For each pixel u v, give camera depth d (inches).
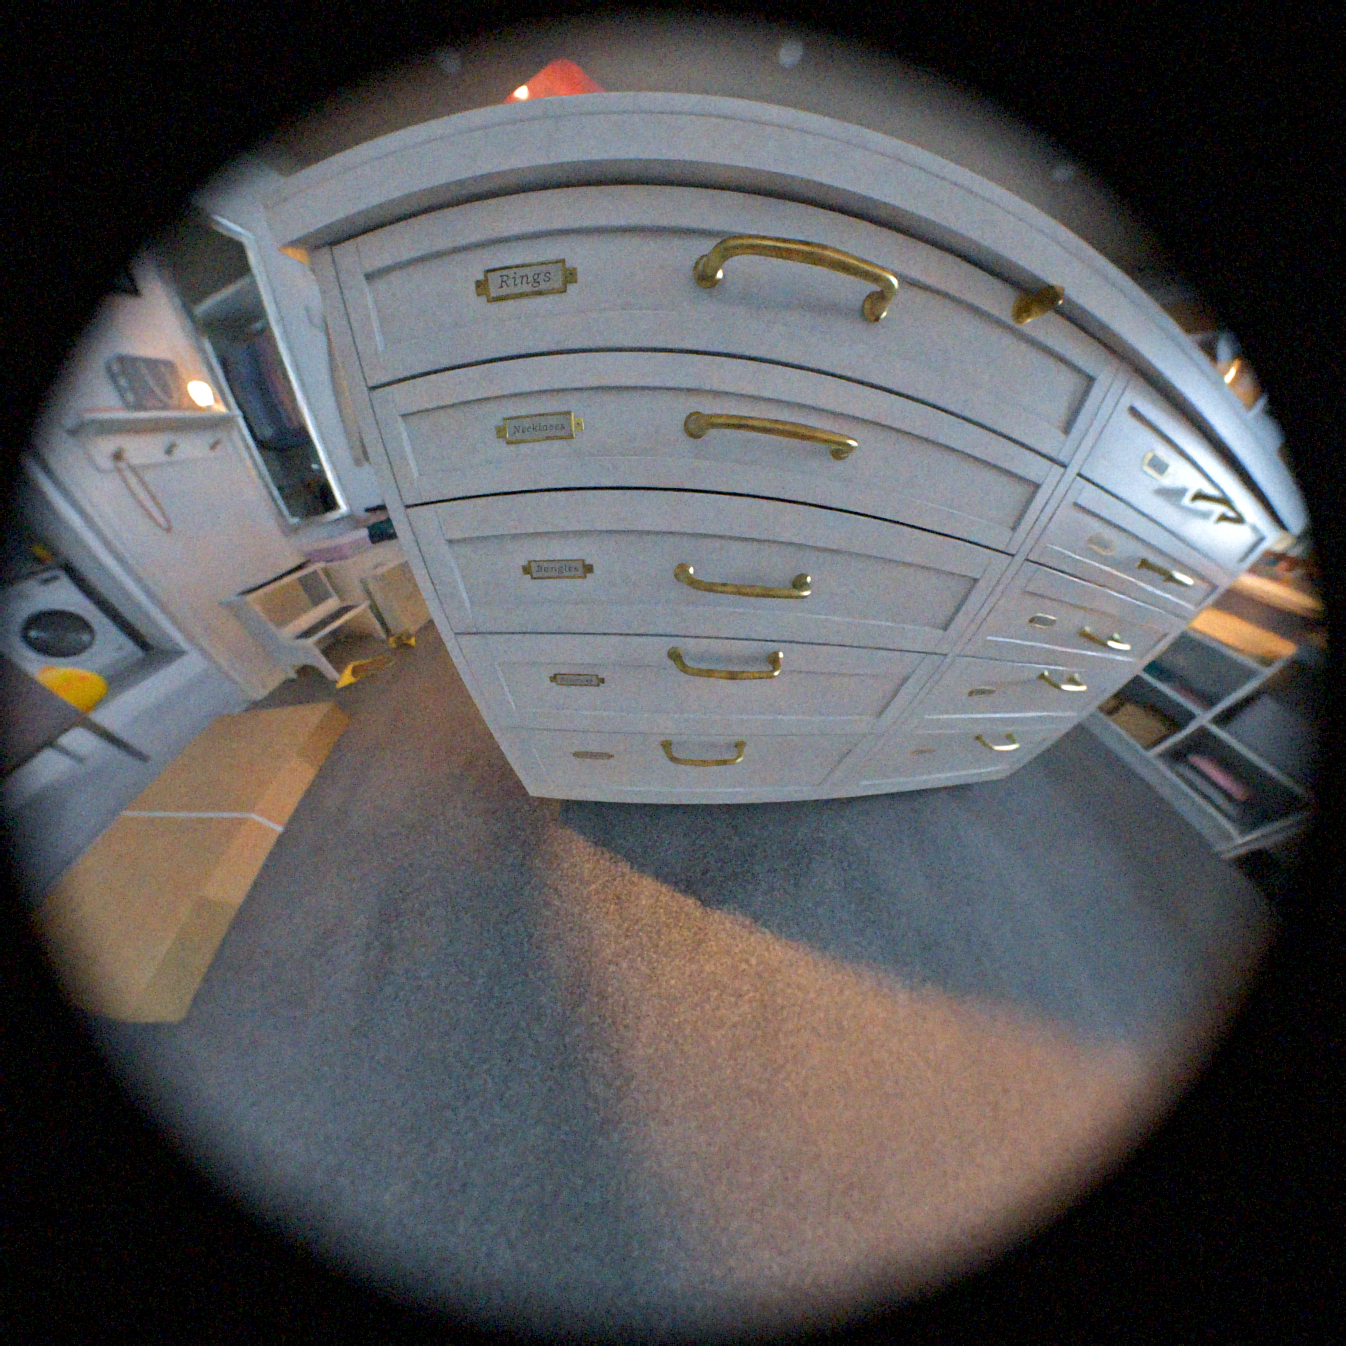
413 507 8.52
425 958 15.33
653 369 6.24
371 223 3.02
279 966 12.05
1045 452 6.00
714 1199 6.87
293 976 11.93
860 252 3.83
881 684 14.63
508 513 8.96
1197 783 17.46
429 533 9.19
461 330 5.19
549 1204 6.44
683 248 4.30
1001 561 9.03
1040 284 3.03
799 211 3.43
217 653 26.99
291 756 22.71
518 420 7.14
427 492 8.20
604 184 3.29
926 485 7.81
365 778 26.22
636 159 2.74
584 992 15.26
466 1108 9.29
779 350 5.72
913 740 18.22
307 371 30.62
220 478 23.55
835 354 5.59
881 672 13.72
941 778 23.14
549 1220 5.89
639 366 6.18
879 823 24.93
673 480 8.37
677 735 17.39
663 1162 8.27
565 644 12.88
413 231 3.39
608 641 12.76
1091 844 19.24
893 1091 9.71
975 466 7.05
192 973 8.92
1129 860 16.73
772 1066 11.84
